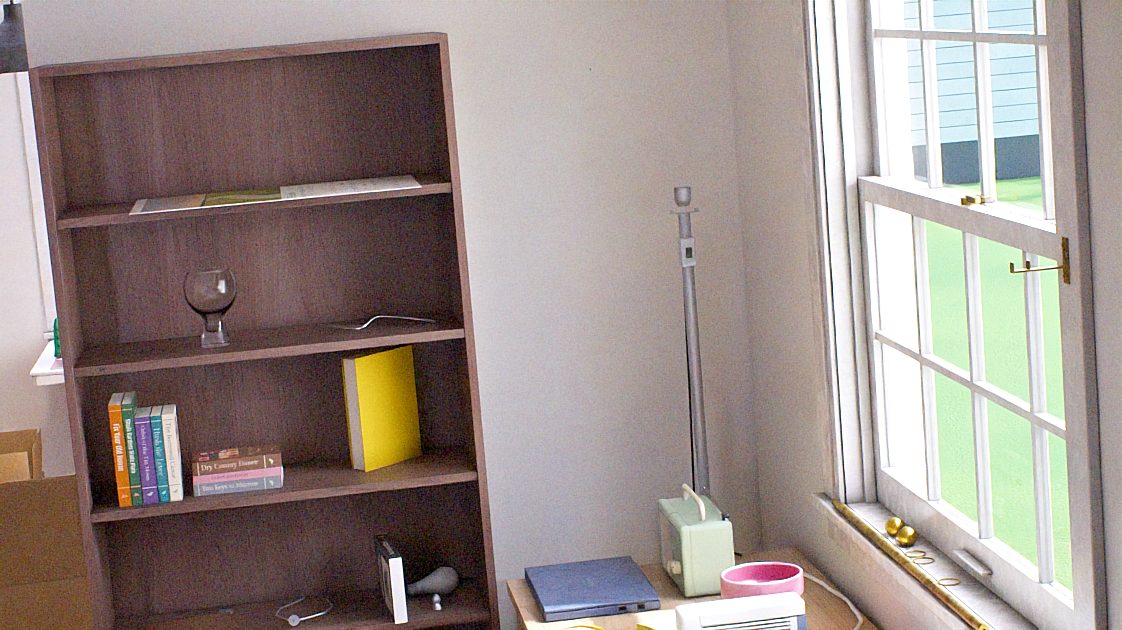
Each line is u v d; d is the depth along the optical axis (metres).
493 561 4.349
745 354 4.689
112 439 4.250
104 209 4.284
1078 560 2.754
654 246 4.629
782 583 3.639
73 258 4.425
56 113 4.378
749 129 4.469
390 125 4.481
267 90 4.437
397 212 4.508
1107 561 2.703
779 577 3.758
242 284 4.485
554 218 4.591
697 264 4.647
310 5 4.460
